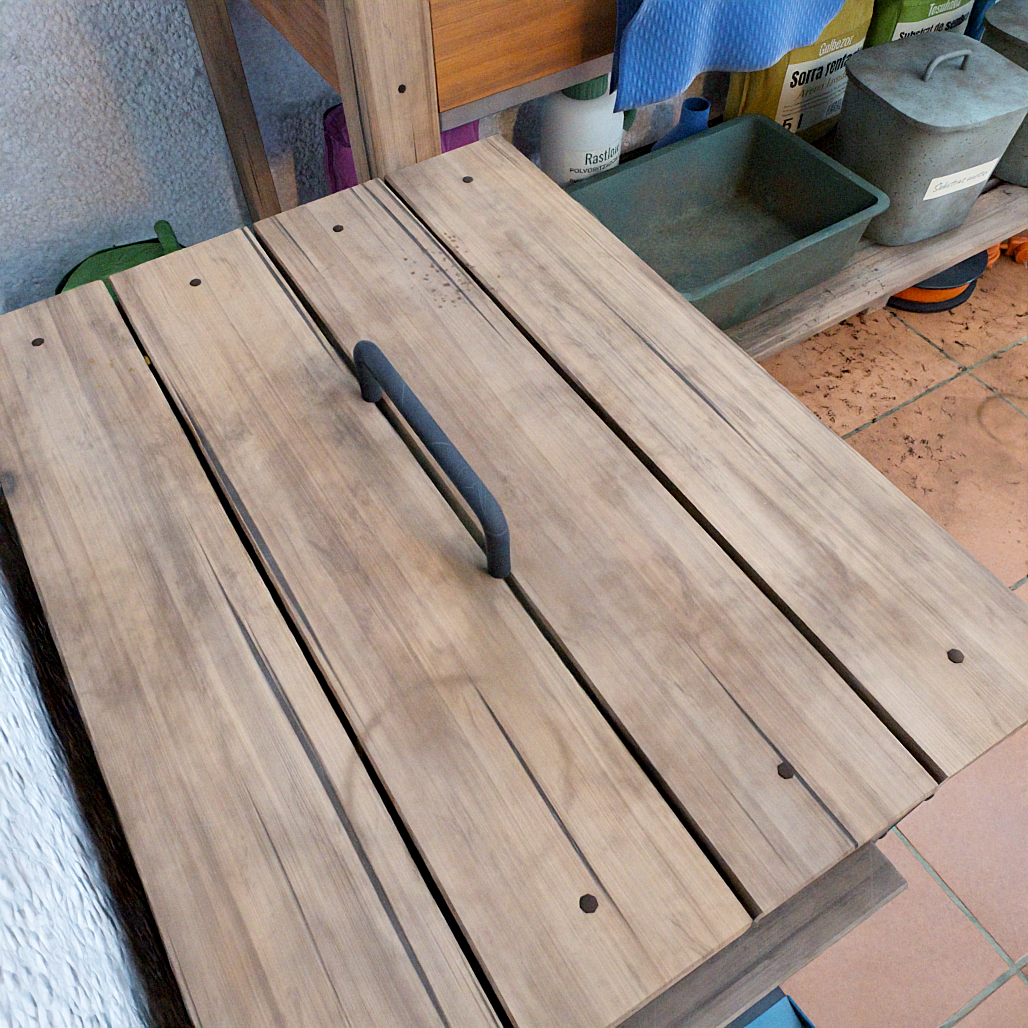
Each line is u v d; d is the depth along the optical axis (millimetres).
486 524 345
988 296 1586
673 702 338
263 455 414
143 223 1126
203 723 338
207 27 944
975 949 977
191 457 415
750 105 1359
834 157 1294
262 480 406
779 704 337
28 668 388
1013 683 340
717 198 1345
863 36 1325
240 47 1037
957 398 1446
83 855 333
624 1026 311
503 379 439
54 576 378
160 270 494
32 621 436
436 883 304
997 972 963
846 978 963
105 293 484
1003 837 1045
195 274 492
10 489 406
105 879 342
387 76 616
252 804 320
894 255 1276
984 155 1186
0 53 913
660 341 452
